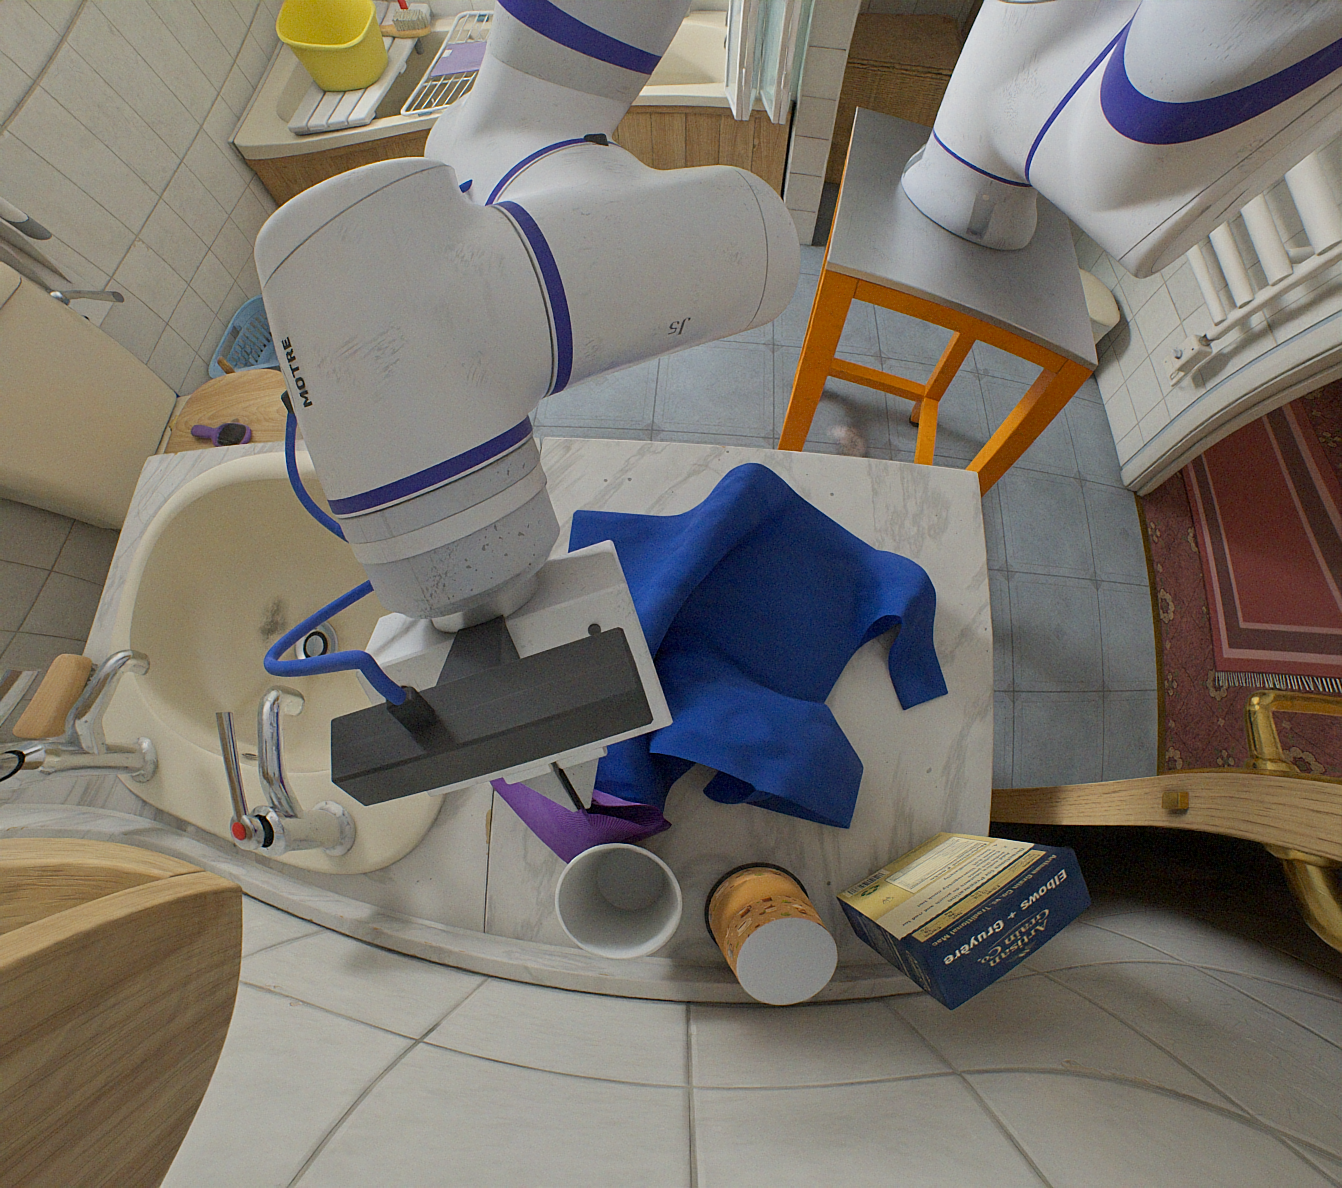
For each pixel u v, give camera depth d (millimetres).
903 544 543
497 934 454
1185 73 332
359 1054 220
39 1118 90
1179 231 402
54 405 864
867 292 653
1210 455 1518
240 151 1322
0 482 823
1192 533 1442
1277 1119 242
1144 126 359
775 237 268
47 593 995
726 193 255
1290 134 359
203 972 111
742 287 274
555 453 575
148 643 556
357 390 207
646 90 1248
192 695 604
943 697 503
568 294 231
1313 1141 238
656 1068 272
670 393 1573
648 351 280
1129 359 1382
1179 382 1165
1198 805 305
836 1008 376
